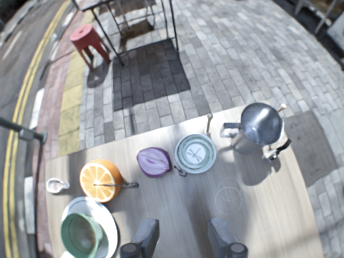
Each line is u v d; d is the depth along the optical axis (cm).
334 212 77.9
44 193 110.3
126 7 214.0
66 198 35.1
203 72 138.2
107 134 125.1
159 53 154.5
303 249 23.9
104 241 29.8
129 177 35.9
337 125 102.9
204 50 149.4
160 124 123.2
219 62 141.0
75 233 29.1
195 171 32.7
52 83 163.8
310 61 132.6
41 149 128.3
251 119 34.3
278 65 133.7
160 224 31.0
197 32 162.7
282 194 30.1
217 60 142.2
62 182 35.1
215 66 139.6
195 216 31.0
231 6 182.9
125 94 138.7
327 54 135.1
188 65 143.4
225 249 6.5
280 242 25.8
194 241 28.8
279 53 139.8
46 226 97.8
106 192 29.3
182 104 127.8
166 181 34.7
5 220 100.3
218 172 34.1
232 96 125.5
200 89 131.3
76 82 155.7
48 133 134.4
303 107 114.0
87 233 30.2
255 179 32.4
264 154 34.2
